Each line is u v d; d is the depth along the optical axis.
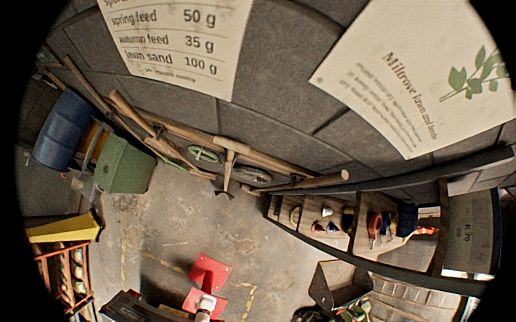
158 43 0.106
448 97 0.052
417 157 0.193
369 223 0.406
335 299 1.100
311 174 0.495
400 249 1.537
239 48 0.124
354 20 0.061
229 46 0.122
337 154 0.321
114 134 0.632
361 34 0.070
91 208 0.624
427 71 0.054
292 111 0.224
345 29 0.075
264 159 0.451
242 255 1.319
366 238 0.397
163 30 0.087
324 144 0.301
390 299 0.948
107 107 0.273
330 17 0.069
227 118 0.301
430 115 0.094
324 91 0.163
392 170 0.296
